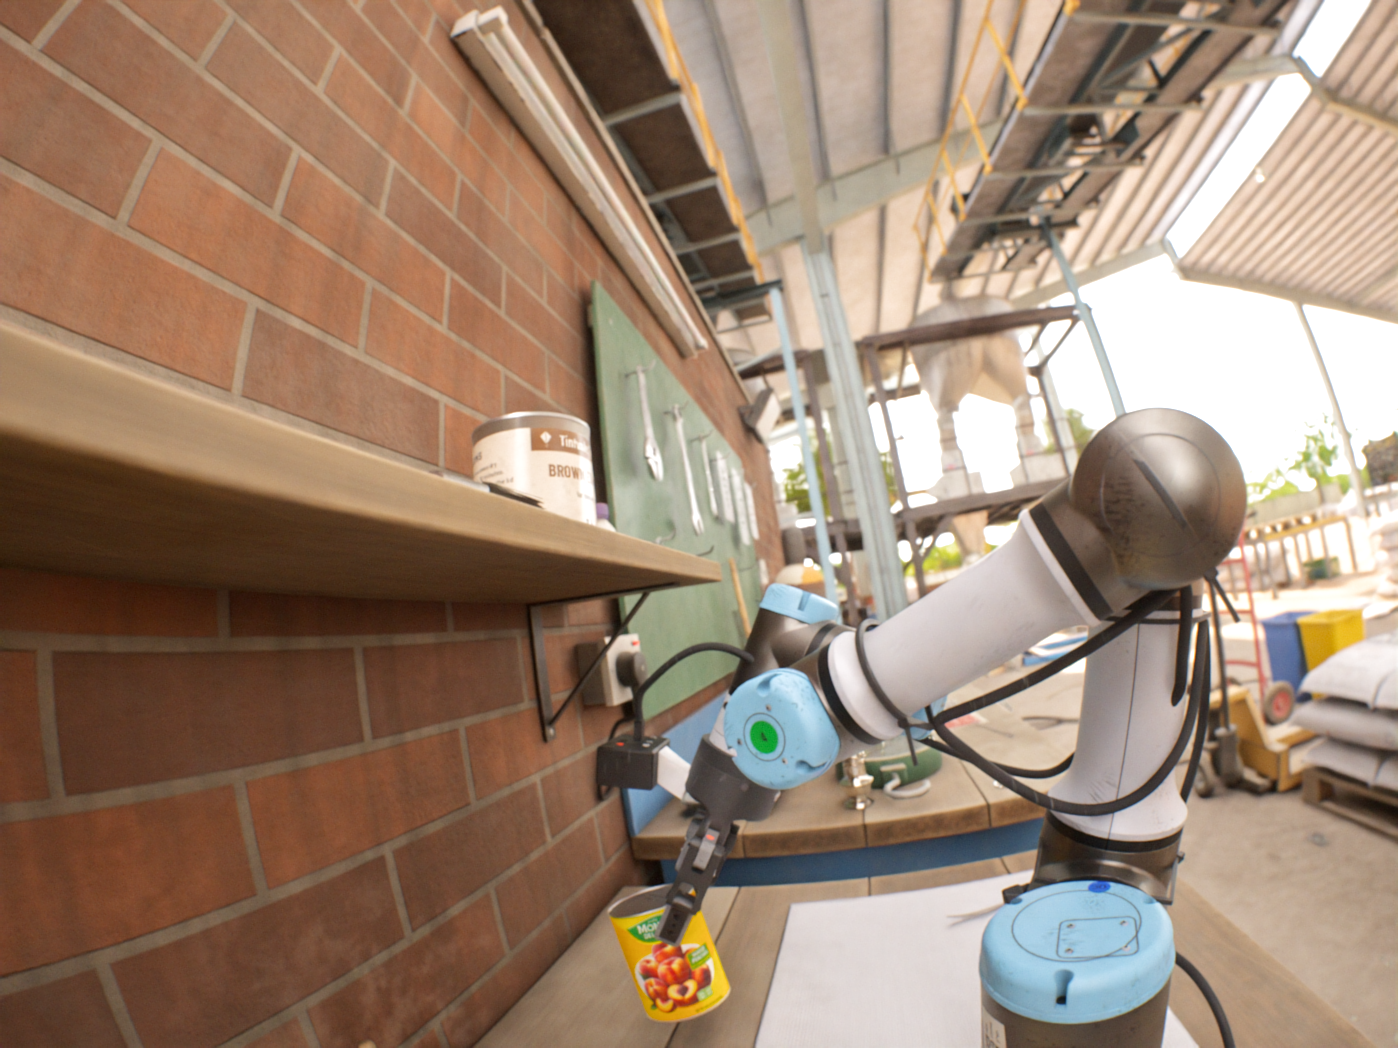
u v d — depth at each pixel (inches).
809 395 327.87
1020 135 172.99
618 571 17.04
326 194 15.16
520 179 30.72
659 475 40.40
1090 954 6.09
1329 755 47.18
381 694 15.44
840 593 618.64
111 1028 3.97
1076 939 6.60
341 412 15.79
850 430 317.82
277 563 8.66
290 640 12.52
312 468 5.89
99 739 6.62
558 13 91.73
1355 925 25.17
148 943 5.84
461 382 22.92
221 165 10.68
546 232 33.83
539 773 22.98
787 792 34.45
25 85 4.12
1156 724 9.34
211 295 10.86
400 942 12.68
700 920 15.27
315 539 7.43
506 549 10.63
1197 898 14.02
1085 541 7.70
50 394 2.66
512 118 29.85
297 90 13.19
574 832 24.35
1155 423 7.05
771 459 386.31
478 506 9.41
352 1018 9.81
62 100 5.27
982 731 39.45
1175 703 9.24
